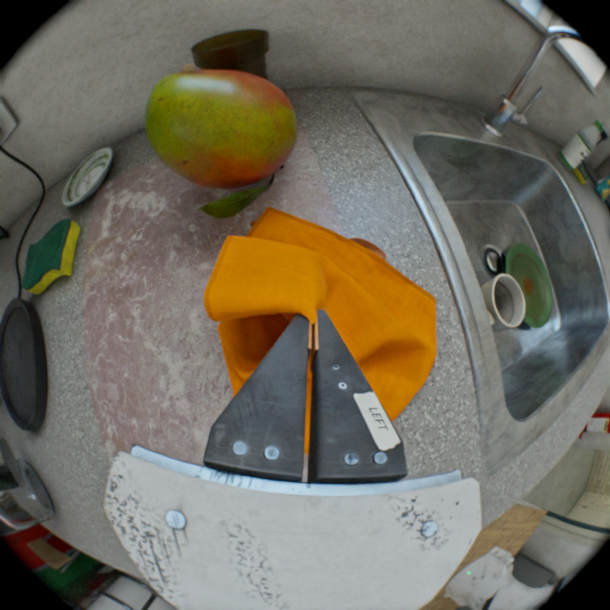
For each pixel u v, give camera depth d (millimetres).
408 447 173
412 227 217
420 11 115
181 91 98
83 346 180
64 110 129
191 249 203
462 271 207
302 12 137
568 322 347
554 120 248
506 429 173
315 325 116
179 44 141
